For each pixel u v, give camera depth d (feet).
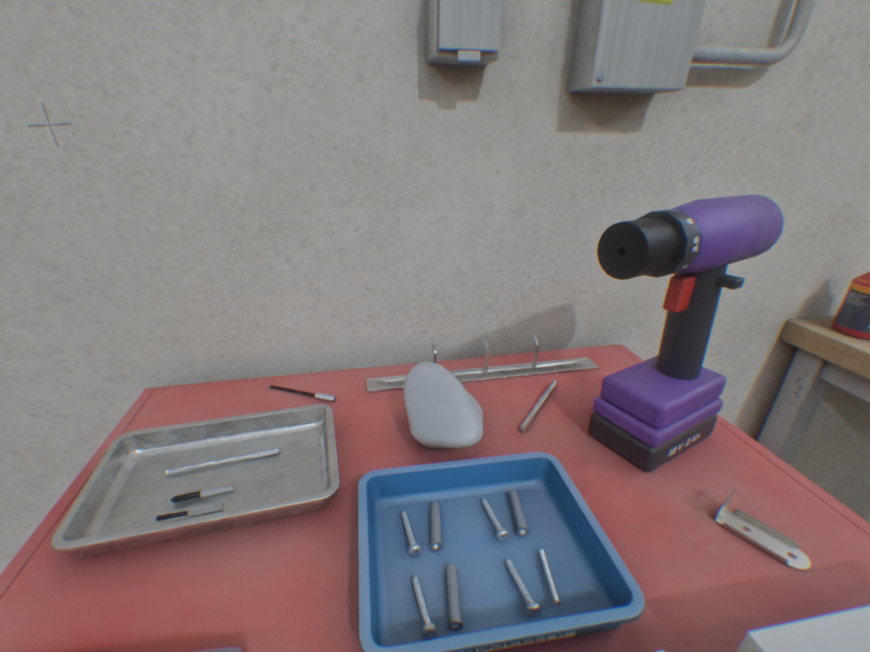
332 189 1.649
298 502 1.088
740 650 0.745
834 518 1.144
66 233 1.538
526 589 0.931
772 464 1.333
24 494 1.967
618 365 1.916
